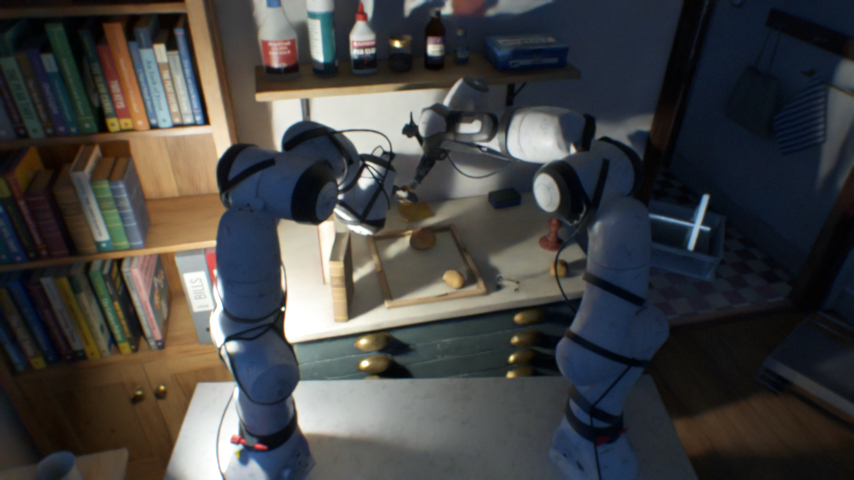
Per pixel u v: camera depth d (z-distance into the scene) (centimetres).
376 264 164.4
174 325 179.2
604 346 107.3
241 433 120.9
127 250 149.6
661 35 181.9
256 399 103.5
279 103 164.7
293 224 182.1
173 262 183.9
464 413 142.1
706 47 354.3
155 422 184.8
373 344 151.3
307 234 177.9
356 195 135.1
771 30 298.1
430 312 150.9
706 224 334.9
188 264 156.2
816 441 226.9
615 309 106.0
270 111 165.4
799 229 304.9
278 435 120.1
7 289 148.9
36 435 175.6
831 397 222.0
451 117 125.5
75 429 179.4
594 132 111.5
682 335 272.4
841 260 268.9
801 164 298.6
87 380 168.7
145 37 122.8
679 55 185.7
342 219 129.9
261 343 105.9
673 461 132.7
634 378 117.6
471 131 121.5
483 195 198.9
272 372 102.4
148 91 129.8
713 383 249.2
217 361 176.7
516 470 129.9
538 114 111.3
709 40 351.1
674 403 240.0
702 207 292.1
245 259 95.5
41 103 125.3
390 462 130.8
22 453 176.4
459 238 175.6
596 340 107.5
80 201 140.7
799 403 241.6
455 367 168.1
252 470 119.3
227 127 136.4
